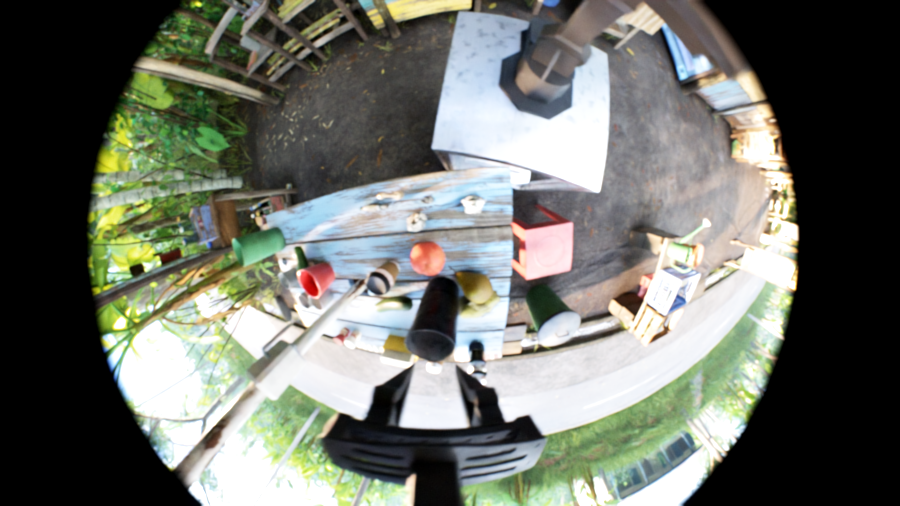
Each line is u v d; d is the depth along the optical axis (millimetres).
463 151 346
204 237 422
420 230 412
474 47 251
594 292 1124
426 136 964
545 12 458
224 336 6889
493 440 61
